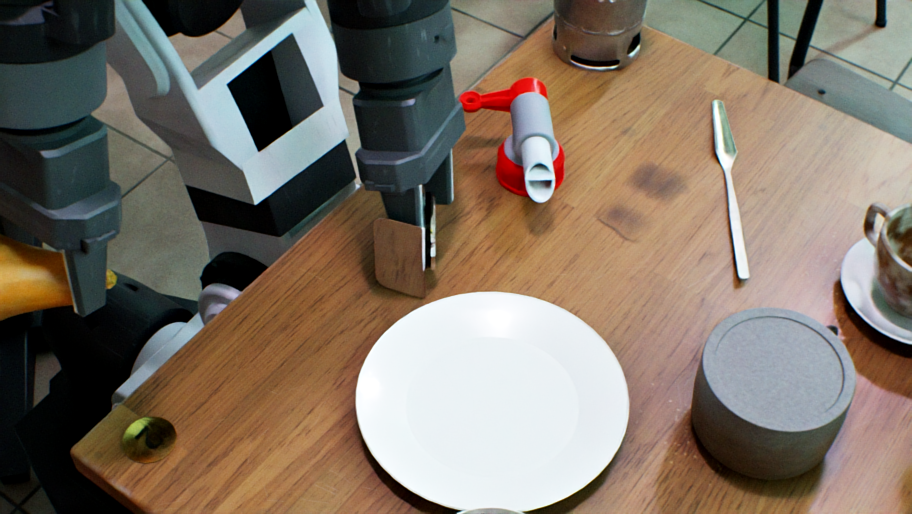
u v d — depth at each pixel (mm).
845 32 2417
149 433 896
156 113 986
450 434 885
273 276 994
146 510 858
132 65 942
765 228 1019
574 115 1113
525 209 1037
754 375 834
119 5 907
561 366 922
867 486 855
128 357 1480
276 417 905
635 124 1104
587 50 1135
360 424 877
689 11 2461
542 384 911
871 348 935
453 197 1047
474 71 2340
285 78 1054
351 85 2320
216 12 970
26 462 1754
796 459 828
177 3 922
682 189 1050
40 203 722
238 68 972
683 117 1110
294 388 922
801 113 1113
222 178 1025
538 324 940
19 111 678
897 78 2325
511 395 906
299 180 1045
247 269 1093
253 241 1082
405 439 879
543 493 842
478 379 916
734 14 2457
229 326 961
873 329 947
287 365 936
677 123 1105
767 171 1063
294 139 1028
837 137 1092
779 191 1047
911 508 843
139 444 890
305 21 1015
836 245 1005
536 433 884
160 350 1471
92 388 1528
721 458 855
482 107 1047
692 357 933
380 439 873
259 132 1064
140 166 2191
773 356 844
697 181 1056
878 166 1067
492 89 1138
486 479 859
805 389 825
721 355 845
